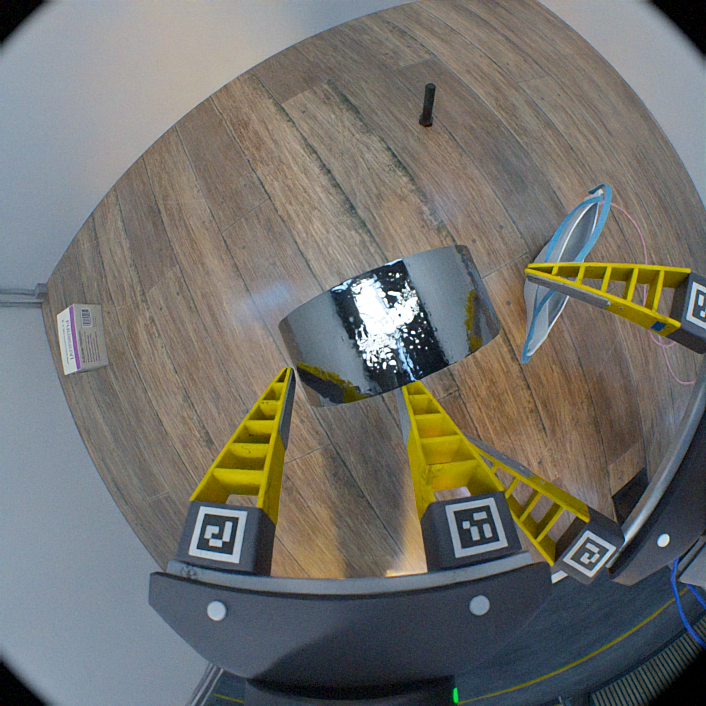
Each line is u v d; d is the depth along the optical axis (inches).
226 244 13.06
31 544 8.45
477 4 8.83
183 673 10.96
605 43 6.55
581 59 8.23
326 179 11.99
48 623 5.88
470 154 10.80
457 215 11.26
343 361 4.60
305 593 2.52
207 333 13.66
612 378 10.61
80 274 15.26
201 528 2.91
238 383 13.62
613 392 10.64
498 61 9.60
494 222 11.01
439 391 12.14
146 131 12.11
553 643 45.36
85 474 15.66
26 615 4.90
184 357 14.04
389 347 4.30
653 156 8.39
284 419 4.75
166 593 2.08
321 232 12.28
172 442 14.81
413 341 4.25
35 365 14.85
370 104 11.21
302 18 9.42
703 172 6.43
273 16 8.62
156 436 15.01
